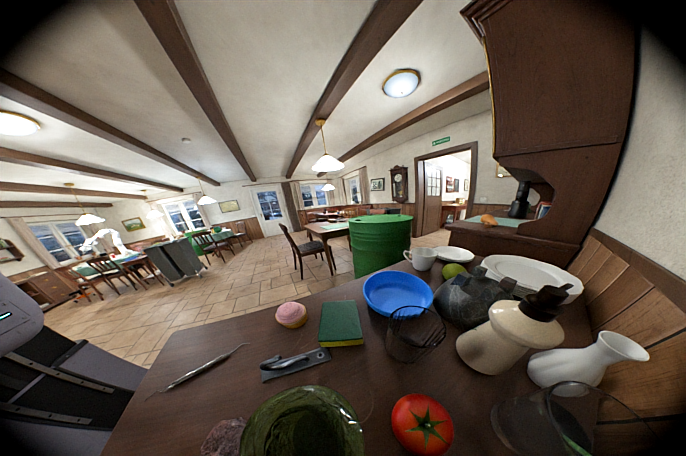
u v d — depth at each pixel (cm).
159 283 163.3
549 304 6.4
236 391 10.5
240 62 41.7
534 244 33.4
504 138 30.5
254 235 429.2
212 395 9.5
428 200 252.6
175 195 279.5
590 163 15.4
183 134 96.8
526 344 6.4
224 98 68.8
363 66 51.4
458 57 40.2
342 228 144.6
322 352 16.8
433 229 302.0
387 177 283.2
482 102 81.0
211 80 48.8
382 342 17.9
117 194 162.9
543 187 81.4
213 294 136.0
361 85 76.5
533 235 34.4
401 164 237.4
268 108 94.9
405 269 39.6
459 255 40.9
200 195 312.9
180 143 110.0
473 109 95.0
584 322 9.9
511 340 7.5
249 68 47.7
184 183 251.1
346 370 14.0
